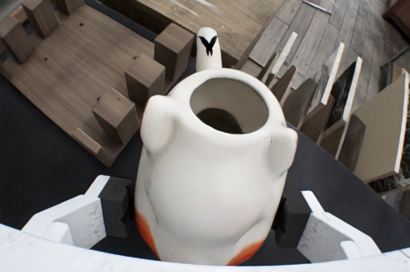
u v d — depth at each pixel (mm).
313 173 420
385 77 1864
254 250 84
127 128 329
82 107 366
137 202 88
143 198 86
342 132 764
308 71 1655
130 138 375
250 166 69
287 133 69
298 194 92
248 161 68
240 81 96
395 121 612
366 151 709
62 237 58
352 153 774
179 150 70
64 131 359
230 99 117
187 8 481
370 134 735
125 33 420
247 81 94
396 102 649
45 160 343
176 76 404
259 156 71
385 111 699
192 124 69
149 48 419
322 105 657
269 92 92
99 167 358
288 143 68
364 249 60
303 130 903
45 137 353
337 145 751
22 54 354
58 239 56
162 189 69
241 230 70
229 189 65
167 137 75
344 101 694
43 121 360
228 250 77
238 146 66
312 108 707
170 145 74
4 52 379
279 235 87
